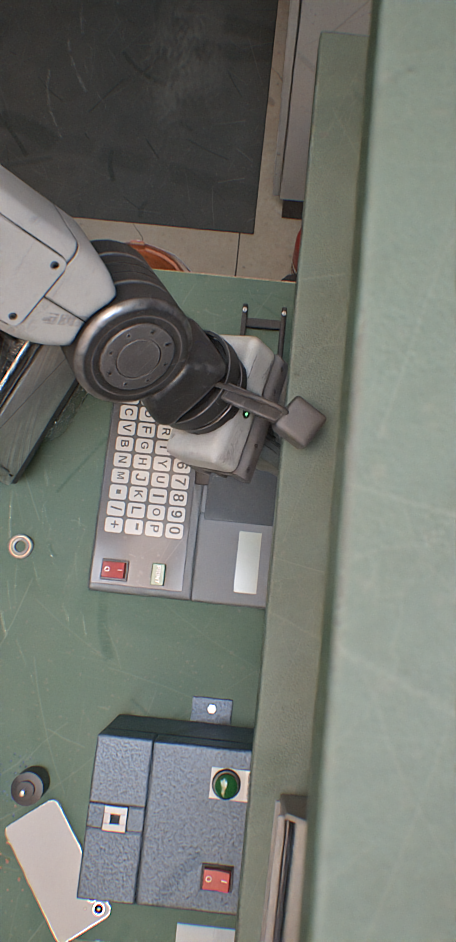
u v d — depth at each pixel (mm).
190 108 1946
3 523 897
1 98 1953
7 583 883
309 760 420
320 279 473
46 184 1907
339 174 487
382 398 149
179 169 1913
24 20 1997
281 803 408
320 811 135
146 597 880
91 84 1960
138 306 365
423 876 132
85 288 349
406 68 162
